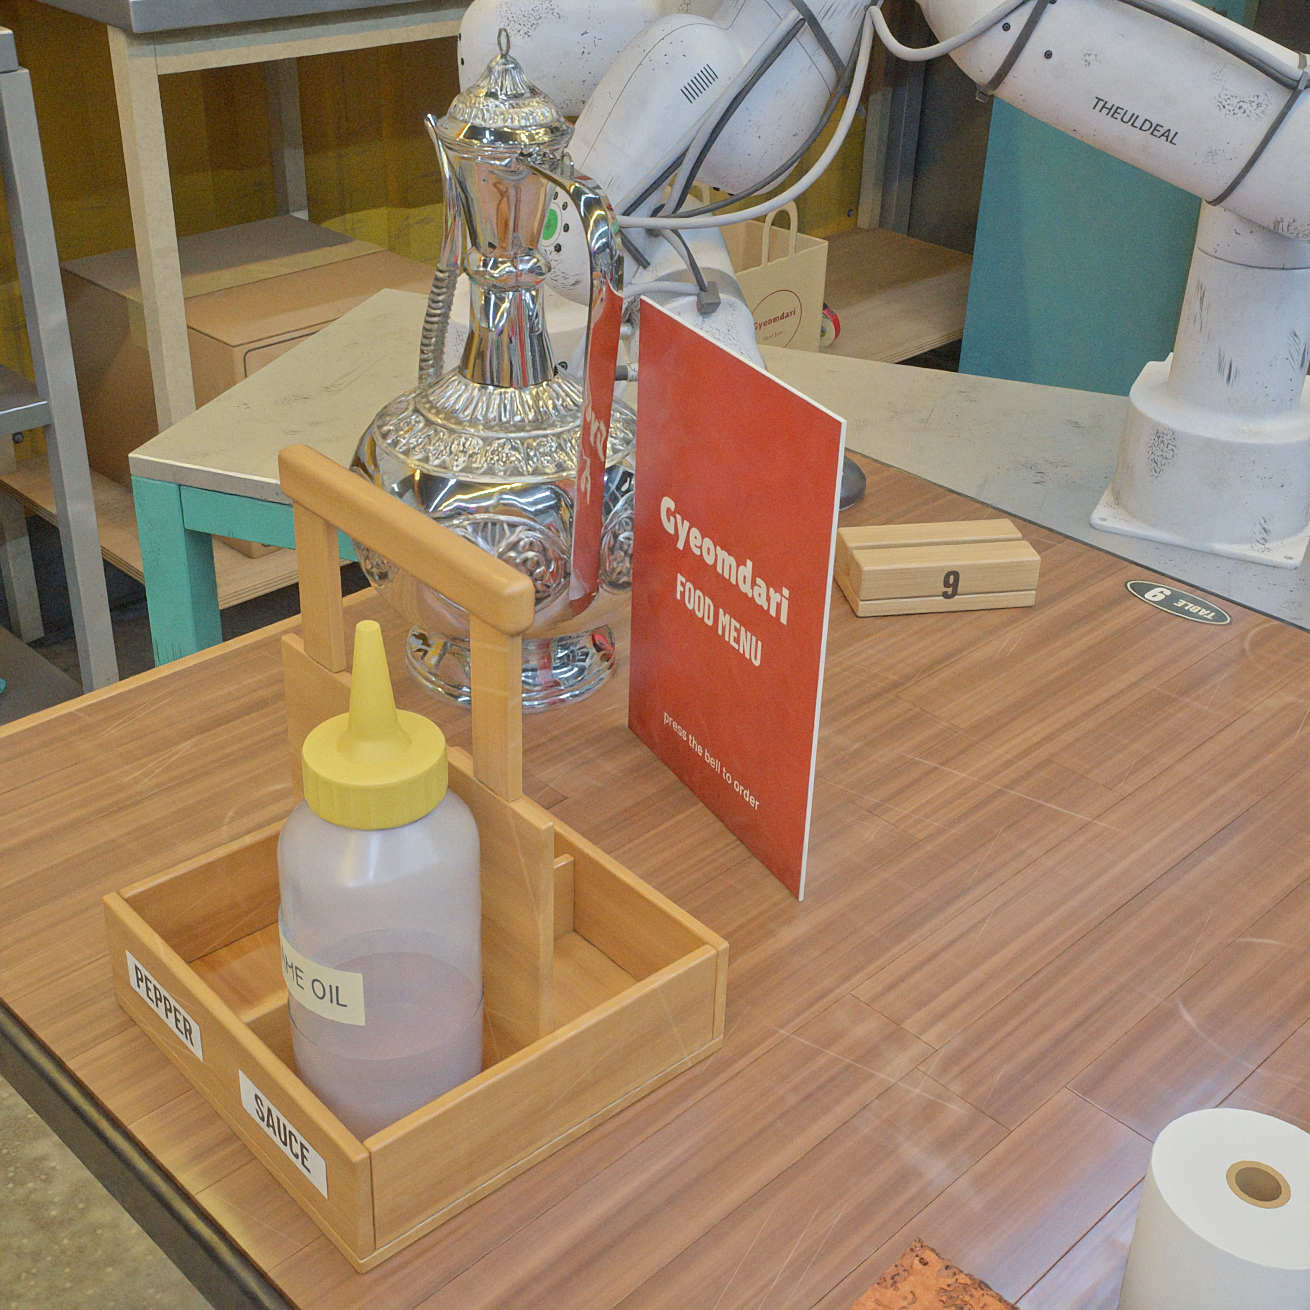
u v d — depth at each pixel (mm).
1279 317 1043
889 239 3226
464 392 785
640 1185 581
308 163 2432
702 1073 626
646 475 750
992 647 903
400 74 2500
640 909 641
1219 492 1077
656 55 956
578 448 735
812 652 661
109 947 636
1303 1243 468
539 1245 558
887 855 743
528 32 1116
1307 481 1087
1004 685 870
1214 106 887
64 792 764
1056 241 2535
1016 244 2585
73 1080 617
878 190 3251
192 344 1954
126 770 780
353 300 2037
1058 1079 631
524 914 554
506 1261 552
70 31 2147
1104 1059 641
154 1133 595
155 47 1659
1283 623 940
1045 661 893
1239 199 919
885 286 2987
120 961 632
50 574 2359
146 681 847
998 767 806
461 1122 550
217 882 653
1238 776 807
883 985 671
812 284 2545
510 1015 582
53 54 2143
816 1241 563
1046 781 797
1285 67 878
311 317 1981
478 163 732
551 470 766
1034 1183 588
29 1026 638
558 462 770
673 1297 543
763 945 689
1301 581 1066
